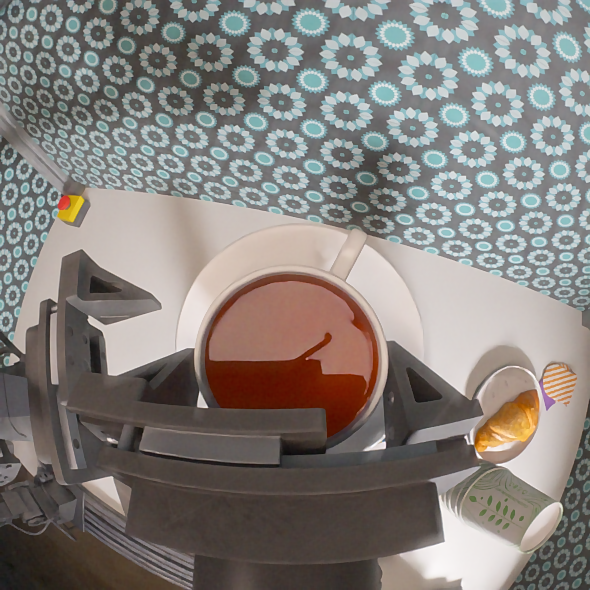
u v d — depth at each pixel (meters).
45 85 0.247
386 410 0.121
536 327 0.473
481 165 0.282
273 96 0.288
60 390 0.105
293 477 0.059
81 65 0.227
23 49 0.141
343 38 0.190
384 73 0.218
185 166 0.476
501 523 0.143
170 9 0.164
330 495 0.056
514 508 0.143
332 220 0.536
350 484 0.056
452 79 0.192
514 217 0.336
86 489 0.419
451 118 0.239
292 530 0.051
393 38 0.173
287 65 0.239
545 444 0.397
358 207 0.470
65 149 0.457
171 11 0.167
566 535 0.229
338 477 0.058
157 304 0.163
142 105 0.326
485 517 0.168
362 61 0.212
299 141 0.357
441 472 0.055
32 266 0.579
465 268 0.518
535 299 0.489
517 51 0.121
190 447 0.067
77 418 0.125
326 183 0.433
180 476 0.058
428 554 0.359
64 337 0.116
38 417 0.100
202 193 0.562
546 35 0.082
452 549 0.355
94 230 0.597
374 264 0.167
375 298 0.170
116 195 0.621
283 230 0.171
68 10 0.115
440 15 0.129
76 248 0.588
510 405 0.401
